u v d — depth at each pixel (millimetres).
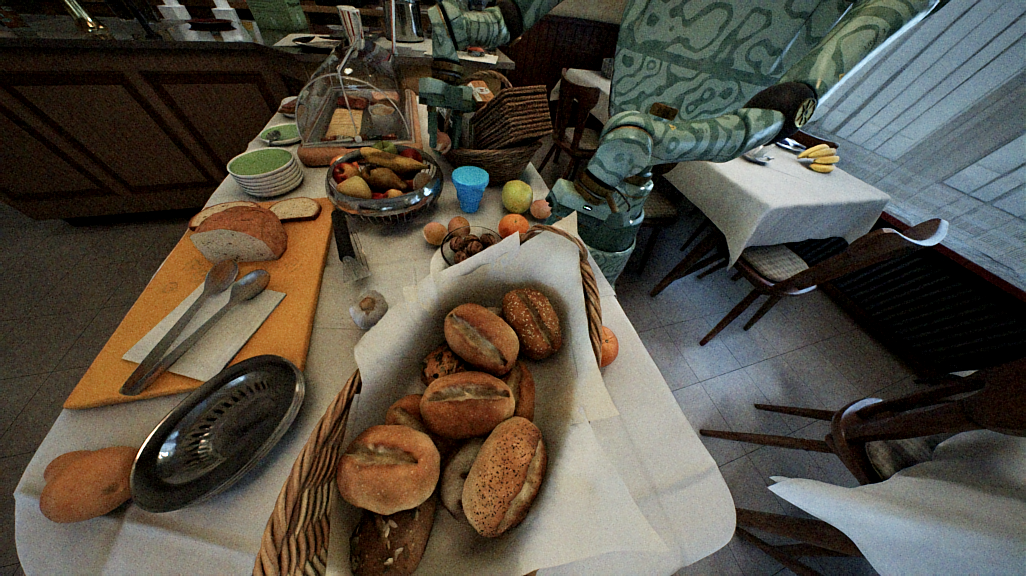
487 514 202
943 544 374
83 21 879
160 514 250
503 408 264
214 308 377
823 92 332
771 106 347
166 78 988
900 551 414
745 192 888
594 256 912
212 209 501
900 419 565
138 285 1198
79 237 1342
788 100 335
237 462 248
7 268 1176
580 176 388
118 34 899
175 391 310
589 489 217
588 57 2388
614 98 600
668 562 270
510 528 214
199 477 236
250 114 1163
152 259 1302
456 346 308
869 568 804
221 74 1026
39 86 901
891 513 423
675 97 512
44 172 1115
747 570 782
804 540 611
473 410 252
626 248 923
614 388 390
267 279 402
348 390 257
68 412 293
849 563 809
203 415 279
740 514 772
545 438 283
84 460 226
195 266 424
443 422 251
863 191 1019
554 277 363
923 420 524
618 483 209
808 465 995
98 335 1030
